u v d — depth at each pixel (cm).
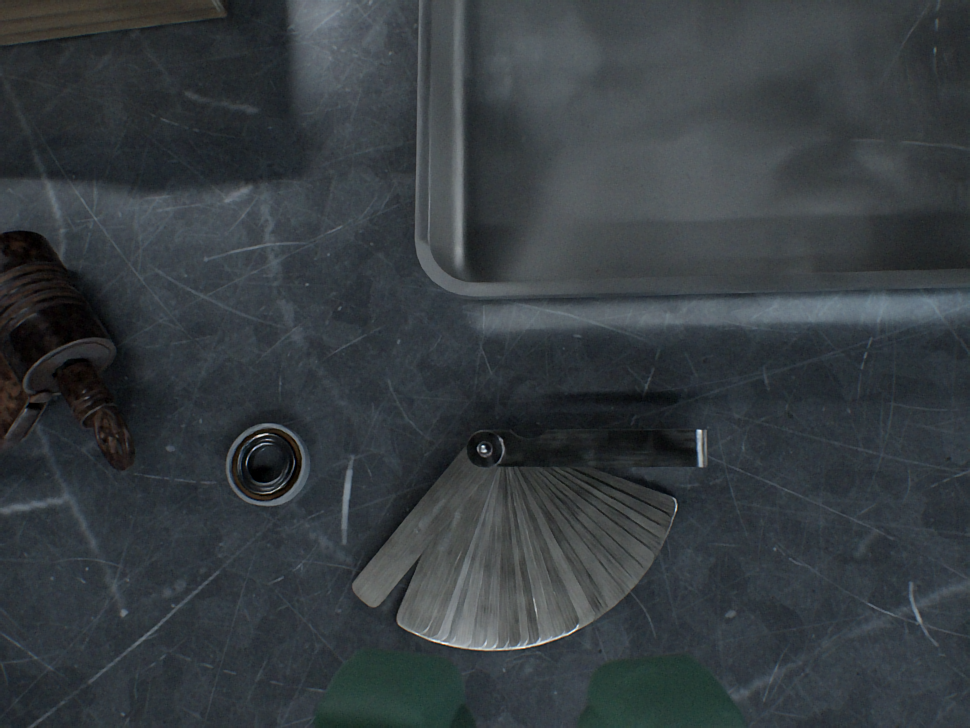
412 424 30.8
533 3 34.2
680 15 33.4
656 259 31.2
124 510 31.2
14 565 31.1
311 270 32.6
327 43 34.9
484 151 32.9
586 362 30.7
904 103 31.6
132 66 35.7
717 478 29.2
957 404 29.0
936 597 27.6
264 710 29.0
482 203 32.4
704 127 32.2
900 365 29.5
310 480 30.7
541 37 33.8
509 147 32.9
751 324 30.4
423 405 30.9
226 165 34.1
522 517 28.9
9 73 36.3
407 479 30.3
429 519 29.1
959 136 31.1
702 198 31.5
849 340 29.9
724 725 8.7
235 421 31.5
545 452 28.6
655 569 28.7
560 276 31.4
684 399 30.0
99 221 34.1
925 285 26.6
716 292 27.5
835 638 27.6
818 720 27.1
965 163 30.8
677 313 30.7
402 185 33.1
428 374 31.2
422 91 30.0
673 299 30.9
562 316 31.2
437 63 31.1
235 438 31.4
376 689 9.0
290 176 33.7
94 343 30.4
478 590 28.8
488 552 28.8
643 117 32.6
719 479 29.2
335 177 33.5
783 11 33.0
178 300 32.9
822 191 31.1
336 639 29.3
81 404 29.7
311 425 31.2
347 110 34.1
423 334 31.6
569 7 34.0
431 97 30.0
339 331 31.9
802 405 29.5
